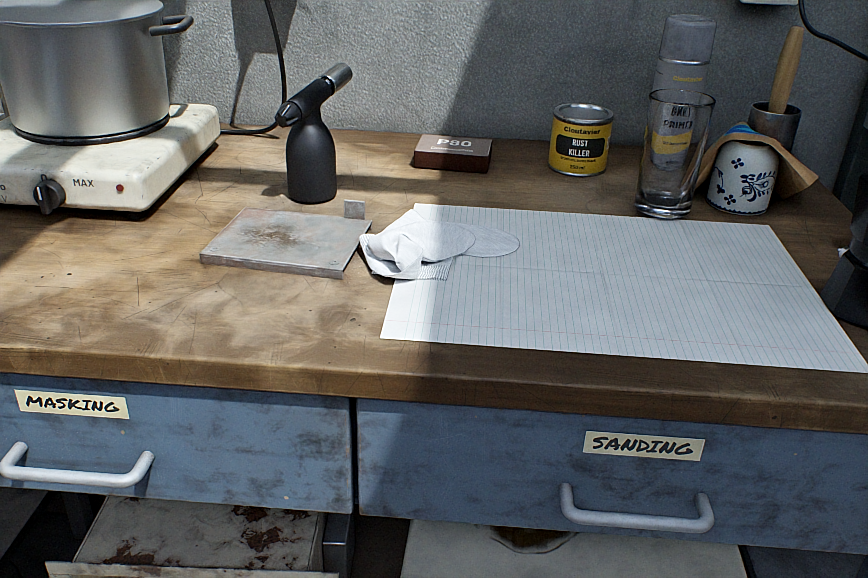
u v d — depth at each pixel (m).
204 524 1.078
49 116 0.863
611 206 0.937
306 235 0.813
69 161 0.841
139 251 0.795
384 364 0.634
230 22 1.099
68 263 0.767
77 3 0.851
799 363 0.653
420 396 0.634
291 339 0.662
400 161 1.049
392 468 0.688
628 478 0.673
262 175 0.989
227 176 0.982
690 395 0.614
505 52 1.091
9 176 0.829
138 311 0.693
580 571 1.002
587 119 0.983
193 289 0.730
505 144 1.125
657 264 0.804
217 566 1.016
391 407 0.654
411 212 0.863
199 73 1.139
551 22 1.067
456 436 0.664
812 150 1.129
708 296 0.748
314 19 1.088
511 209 0.917
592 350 0.660
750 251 0.838
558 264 0.797
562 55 1.088
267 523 1.083
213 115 1.030
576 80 1.104
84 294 0.716
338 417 0.663
